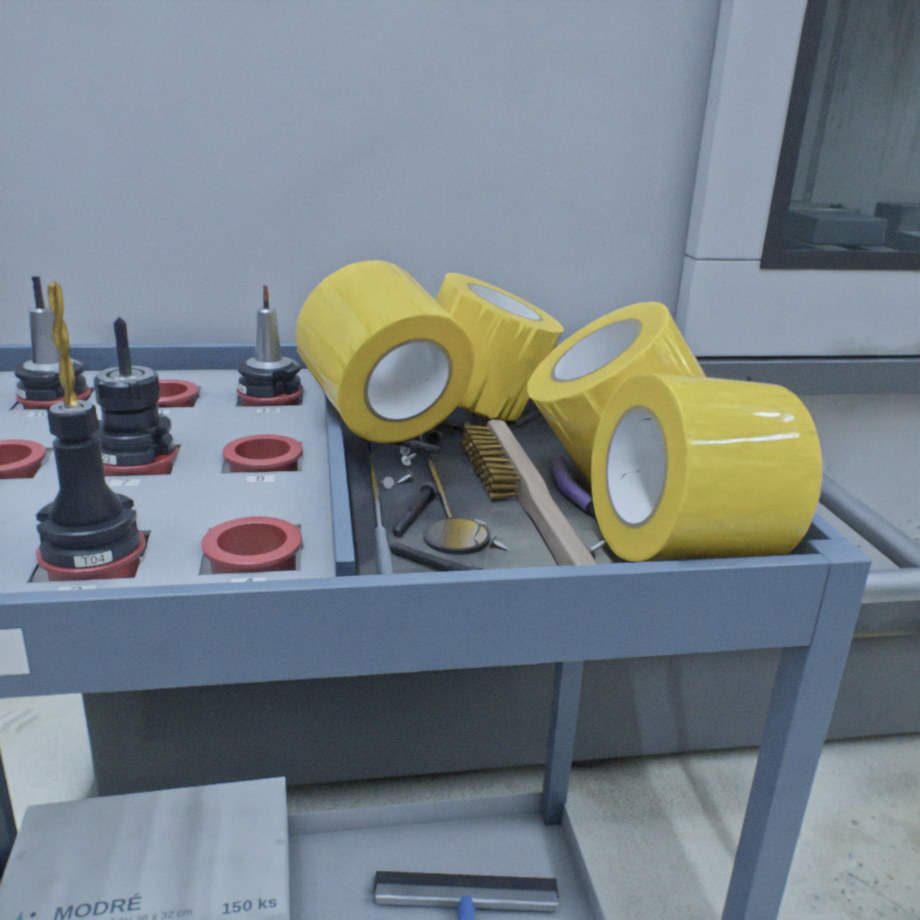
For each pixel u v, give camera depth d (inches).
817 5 39.44
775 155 42.01
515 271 44.74
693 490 20.77
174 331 43.19
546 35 40.49
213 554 22.30
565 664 46.04
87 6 37.13
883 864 55.71
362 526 25.79
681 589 21.24
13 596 18.75
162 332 43.12
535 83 41.25
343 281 29.08
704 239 43.14
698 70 42.21
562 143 42.56
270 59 39.05
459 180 42.48
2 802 43.90
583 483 29.30
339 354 27.60
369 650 20.49
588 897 45.75
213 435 30.57
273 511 25.35
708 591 21.39
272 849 42.01
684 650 22.02
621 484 24.54
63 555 21.23
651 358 25.39
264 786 45.74
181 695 53.21
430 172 42.11
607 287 45.88
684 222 45.14
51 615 18.80
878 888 53.98
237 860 41.33
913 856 56.41
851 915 52.10
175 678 19.94
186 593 19.15
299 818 48.64
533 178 43.01
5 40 37.14
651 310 27.42
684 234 45.40
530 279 45.04
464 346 29.16
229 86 39.22
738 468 21.07
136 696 52.72
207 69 38.81
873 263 44.99
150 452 27.25
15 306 41.52
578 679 46.59
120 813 43.68
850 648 60.48
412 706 56.39
